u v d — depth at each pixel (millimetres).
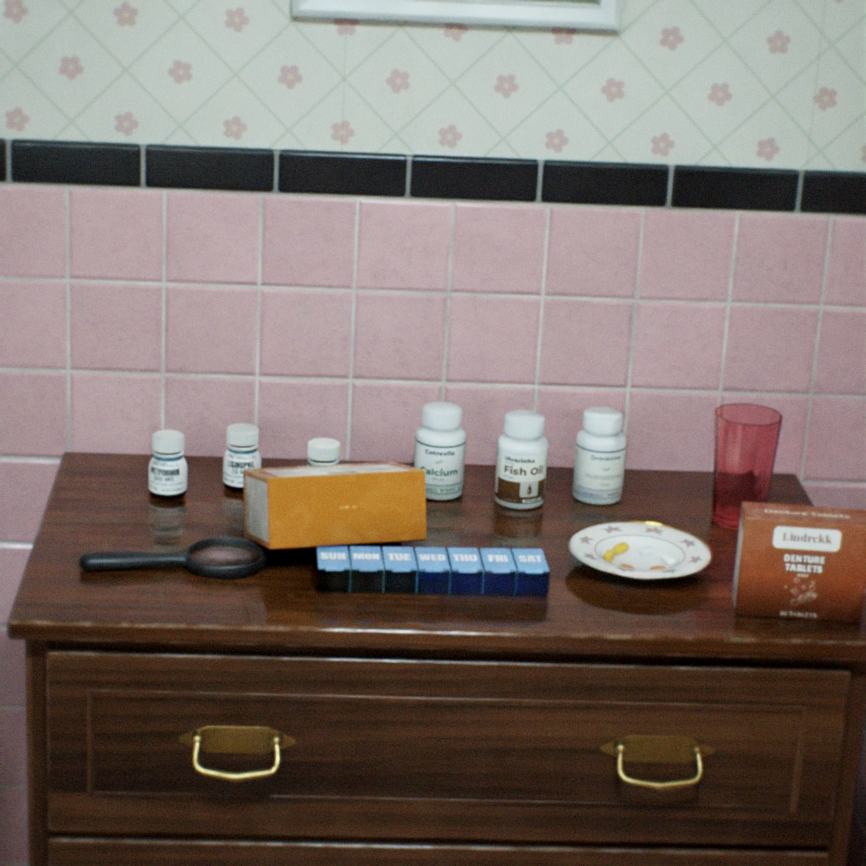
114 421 2493
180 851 2155
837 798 2182
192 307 2451
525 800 2154
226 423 2500
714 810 2167
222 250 2430
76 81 2366
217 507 2343
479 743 2130
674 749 2141
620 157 2424
